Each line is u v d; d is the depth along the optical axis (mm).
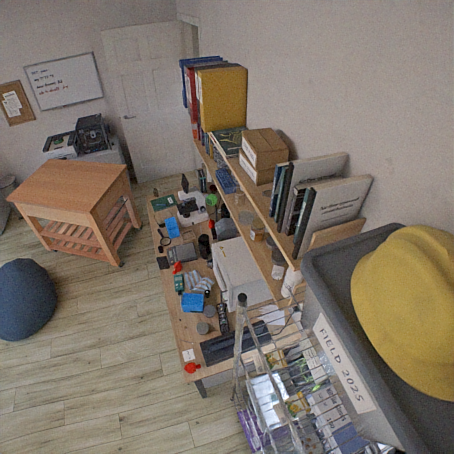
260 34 1108
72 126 3052
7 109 2607
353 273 456
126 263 2754
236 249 1536
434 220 560
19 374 1906
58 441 1589
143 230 3087
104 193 2179
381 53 571
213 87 1345
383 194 706
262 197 1104
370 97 654
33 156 3112
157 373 1983
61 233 2541
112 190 2351
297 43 882
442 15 413
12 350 2047
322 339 521
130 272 2674
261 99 1292
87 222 2178
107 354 2080
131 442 1619
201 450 1595
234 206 1512
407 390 319
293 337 1454
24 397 1782
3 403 1739
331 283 455
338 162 804
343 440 665
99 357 2059
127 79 2737
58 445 1571
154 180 3770
